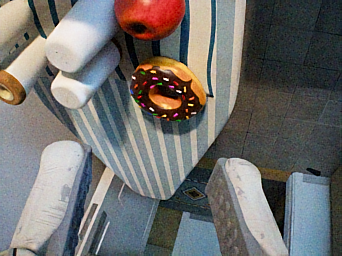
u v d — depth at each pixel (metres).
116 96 0.428
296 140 1.692
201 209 2.966
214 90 0.365
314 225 1.696
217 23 0.286
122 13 0.234
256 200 0.069
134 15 0.230
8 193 0.646
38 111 0.728
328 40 1.115
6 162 0.630
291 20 1.100
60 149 0.069
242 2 0.263
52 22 0.339
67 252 0.050
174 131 0.460
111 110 0.461
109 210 0.957
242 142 1.854
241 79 1.437
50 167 0.065
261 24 1.159
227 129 1.791
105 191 0.903
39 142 0.752
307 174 1.945
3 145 0.613
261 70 1.356
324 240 1.619
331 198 1.794
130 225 1.270
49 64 0.406
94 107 0.467
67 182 0.062
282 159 1.885
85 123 0.516
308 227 1.693
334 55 1.162
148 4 0.224
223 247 0.069
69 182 0.062
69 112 0.501
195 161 0.520
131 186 0.696
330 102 1.379
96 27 0.252
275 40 1.200
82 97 0.287
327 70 1.236
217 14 0.278
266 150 1.853
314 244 1.612
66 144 0.071
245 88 1.477
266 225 0.063
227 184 0.074
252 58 1.314
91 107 0.469
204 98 0.350
